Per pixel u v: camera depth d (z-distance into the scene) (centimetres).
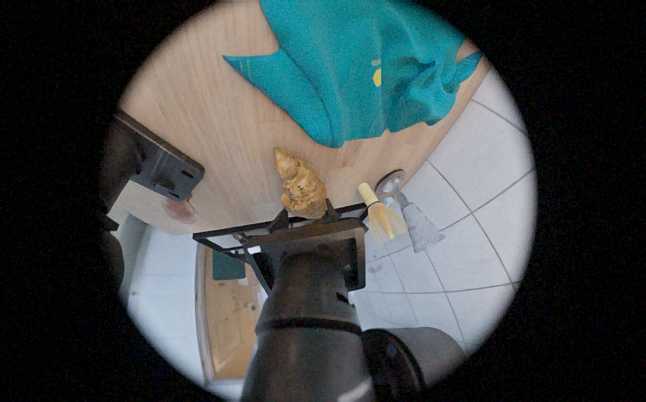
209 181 12.9
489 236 11.9
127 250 71.5
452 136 16.2
